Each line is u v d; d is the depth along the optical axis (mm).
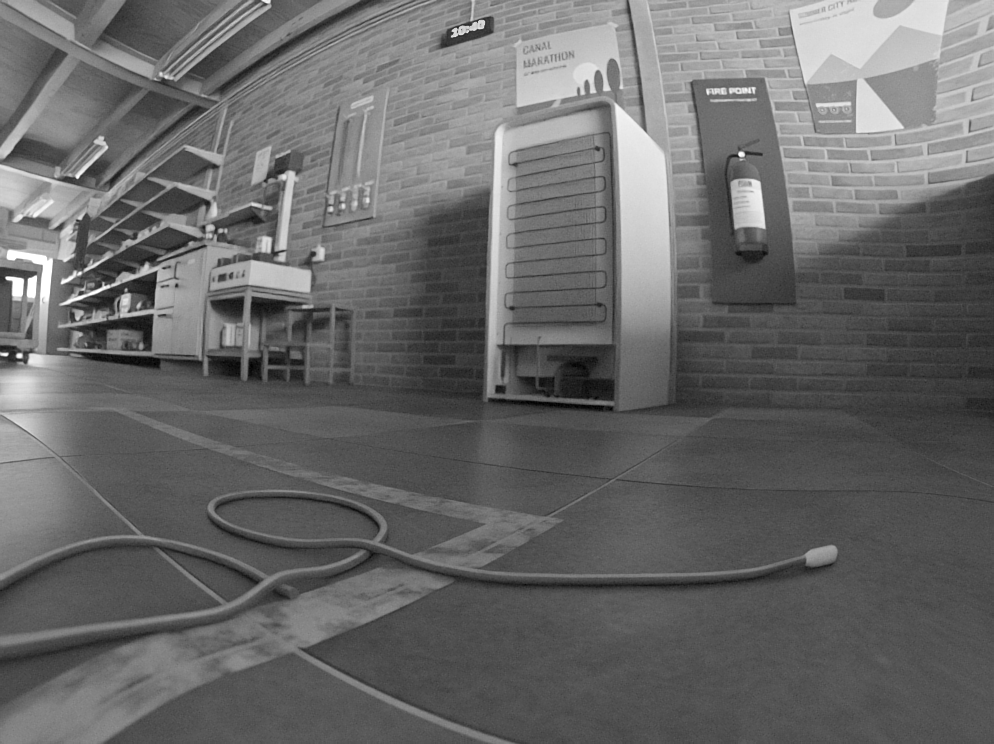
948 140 1553
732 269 2054
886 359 1685
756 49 1953
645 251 1870
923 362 1592
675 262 2184
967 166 1525
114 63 3332
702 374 2131
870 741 138
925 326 1588
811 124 1842
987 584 246
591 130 1815
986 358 1480
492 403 1960
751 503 489
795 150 1894
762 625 221
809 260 1884
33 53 3571
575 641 233
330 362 2858
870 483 502
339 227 3253
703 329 2135
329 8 3172
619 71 2329
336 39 3421
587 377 1876
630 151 1791
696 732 143
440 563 323
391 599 277
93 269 5326
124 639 174
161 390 1657
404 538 395
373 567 328
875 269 1712
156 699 142
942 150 1561
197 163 4206
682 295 2184
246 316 2874
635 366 1790
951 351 1535
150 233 3954
